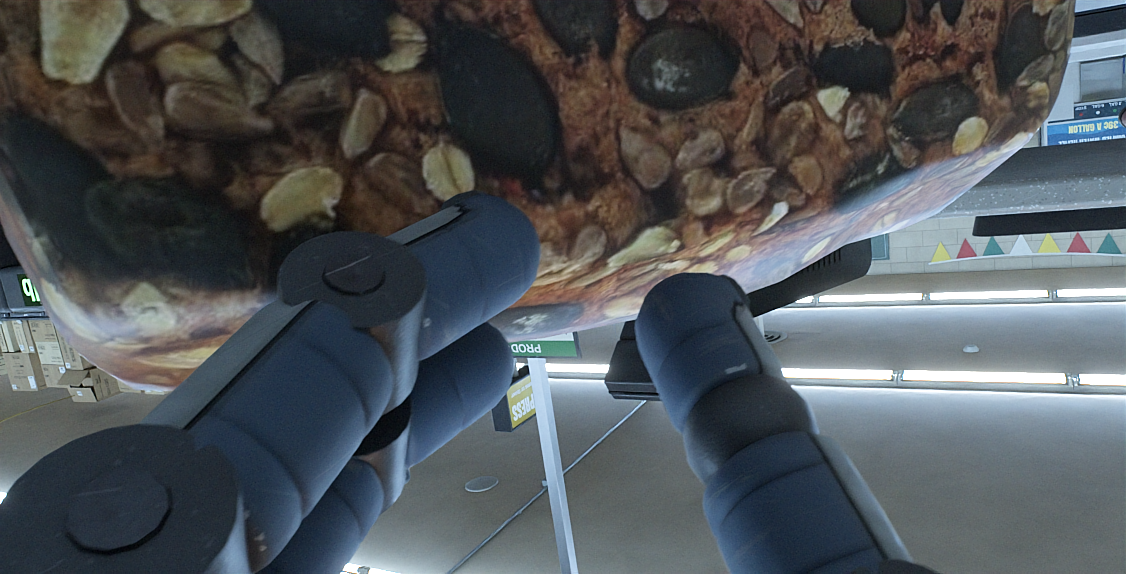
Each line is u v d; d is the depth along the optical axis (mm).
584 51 136
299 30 117
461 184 129
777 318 8810
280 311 80
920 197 188
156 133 110
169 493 62
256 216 118
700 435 102
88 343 123
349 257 87
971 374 5980
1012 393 5728
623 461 5521
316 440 73
